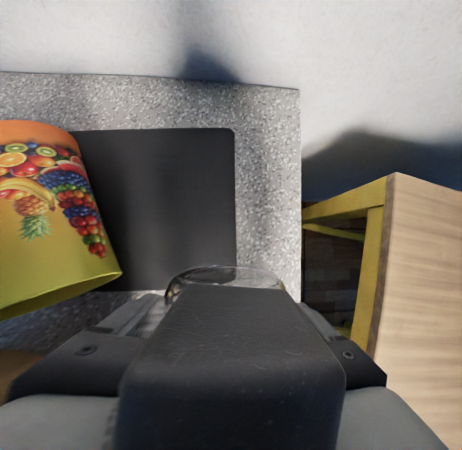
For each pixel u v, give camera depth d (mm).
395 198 187
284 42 161
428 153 376
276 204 185
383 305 164
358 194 261
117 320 68
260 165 191
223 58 179
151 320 86
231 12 137
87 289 145
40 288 86
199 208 174
